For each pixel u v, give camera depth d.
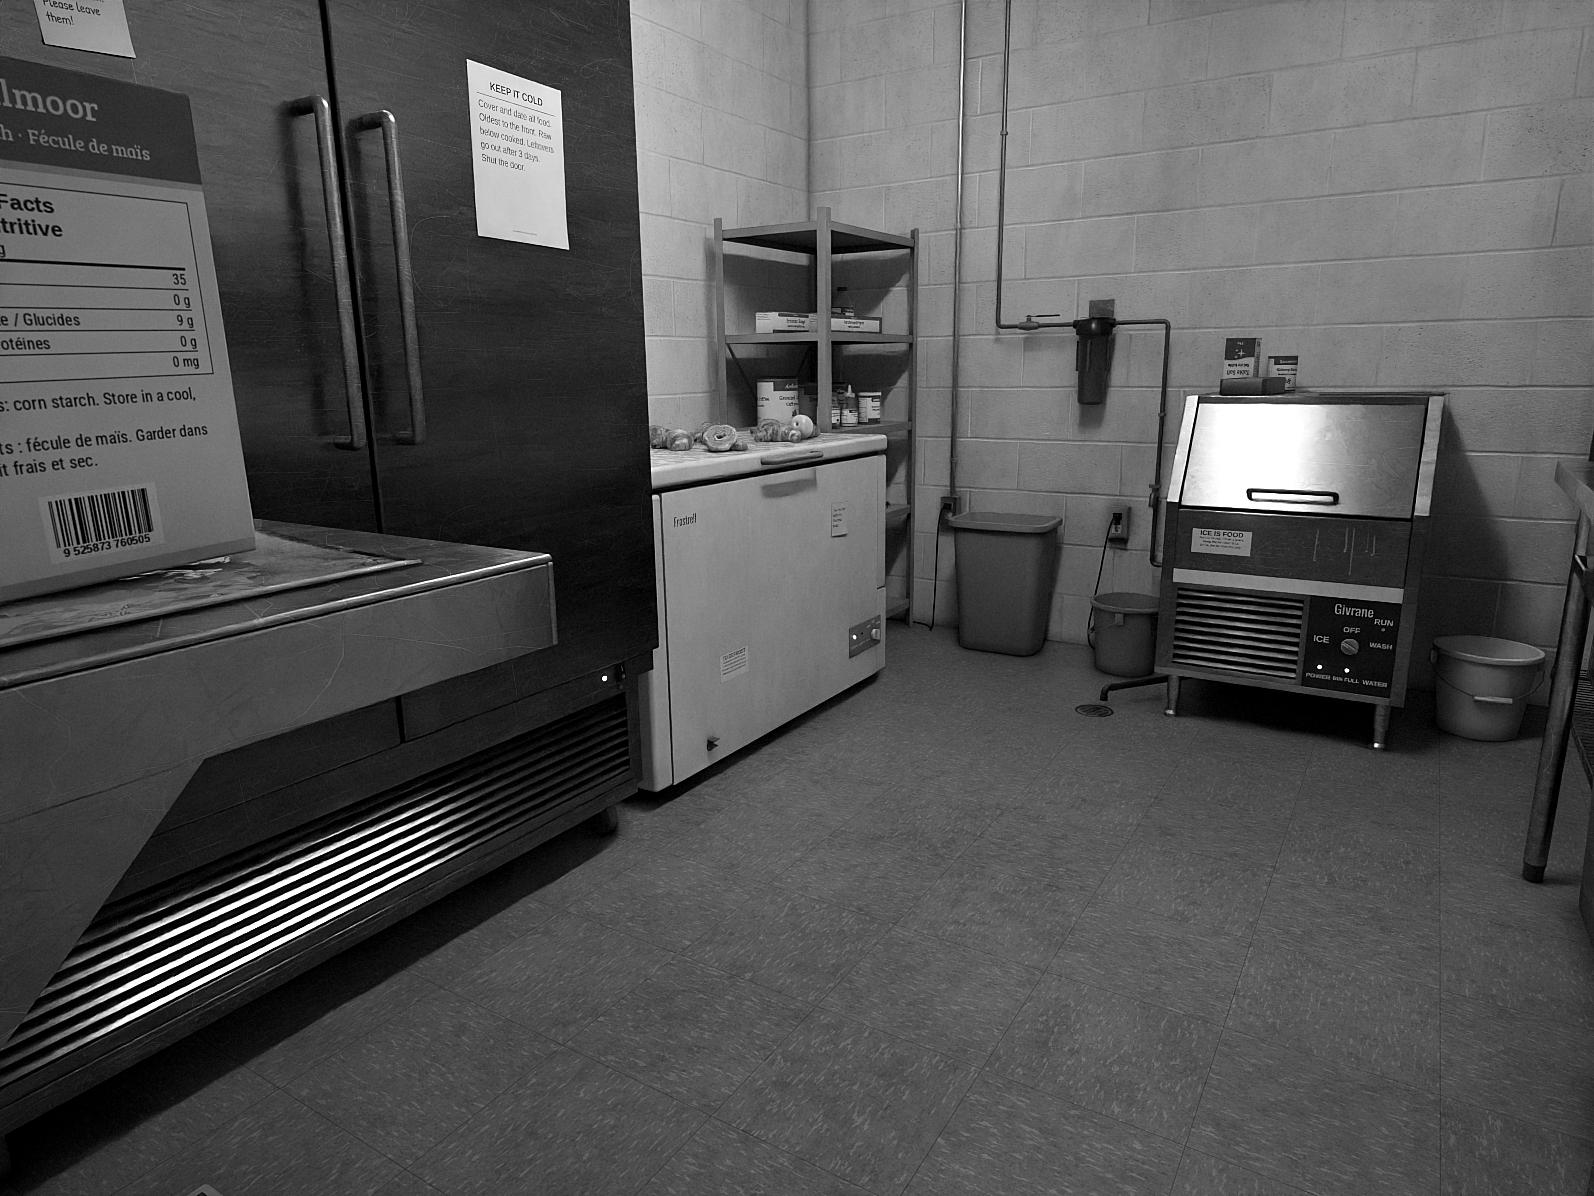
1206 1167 1.375
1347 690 2.794
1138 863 2.210
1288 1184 1.345
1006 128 3.619
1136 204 3.508
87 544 0.307
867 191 4.037
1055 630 3.980
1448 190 3.032
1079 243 3.637
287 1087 1.555
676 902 2.077
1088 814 2.452
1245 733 2.969
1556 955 1.848
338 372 1.528
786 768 2.760
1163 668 3.057
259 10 1.370
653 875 2.189
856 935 1.947
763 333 3.561
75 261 0.295
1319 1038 1.632
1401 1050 1.601
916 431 4.131
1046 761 2.782
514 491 1.850
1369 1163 1.378
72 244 0.294
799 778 2.692
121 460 0.313
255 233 1.399
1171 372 3.557
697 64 3.488
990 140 3.735
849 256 4.136
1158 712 3.157
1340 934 1.926
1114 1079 1.546
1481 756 2.772
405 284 1.544
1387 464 2.701
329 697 0.300
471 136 1.683
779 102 3.926
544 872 2.209
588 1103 1.512
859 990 1.775
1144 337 3.582
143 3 1.251
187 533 0.335
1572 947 1.873
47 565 0.298
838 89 4.016
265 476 1.449
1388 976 1.793
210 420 0.337
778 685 2.913
